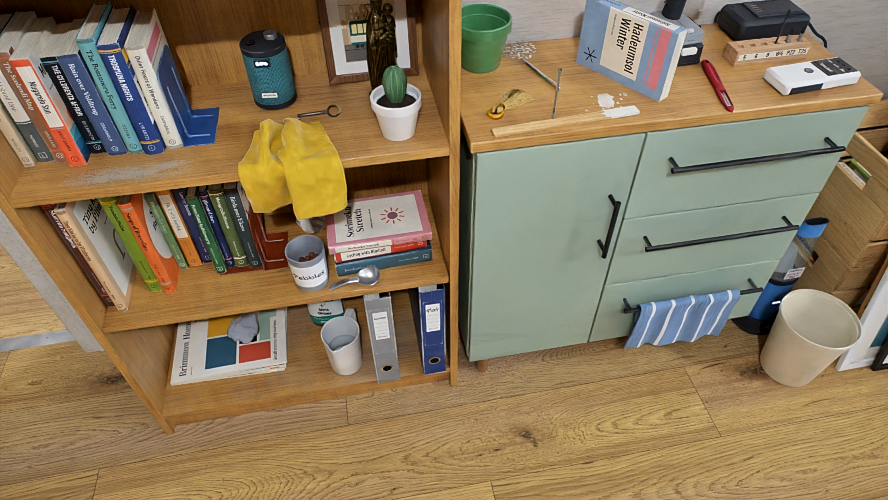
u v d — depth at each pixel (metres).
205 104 1.093
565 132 0.996
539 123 1.004
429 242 1.268
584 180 1.084
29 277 1.402
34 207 0.987
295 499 1.354
